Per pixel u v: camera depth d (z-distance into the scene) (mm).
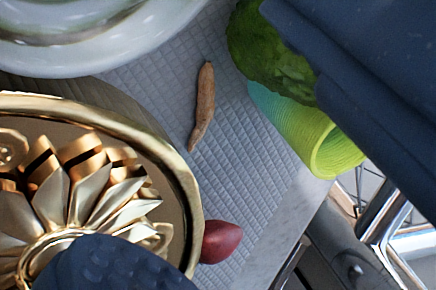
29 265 263
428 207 56
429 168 57
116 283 93
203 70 286
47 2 222
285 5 84
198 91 294
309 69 238
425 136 59
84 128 250
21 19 218
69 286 89
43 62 221
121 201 270
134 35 236
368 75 68
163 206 303
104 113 248
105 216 270
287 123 290
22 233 251
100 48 232
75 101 239
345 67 71
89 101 245
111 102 257
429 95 60
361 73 68
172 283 104
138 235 292
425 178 57
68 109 238
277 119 296
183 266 341
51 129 242
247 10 250
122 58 233
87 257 96
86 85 254
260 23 245
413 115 61
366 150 65
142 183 272
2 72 230
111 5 233
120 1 234
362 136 65
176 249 330
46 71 221
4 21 214
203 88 291
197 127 308
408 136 60
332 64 72
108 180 263
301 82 245
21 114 230
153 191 287
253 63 256
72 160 257
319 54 75
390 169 61
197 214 317
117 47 234
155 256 110
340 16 75
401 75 63
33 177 247
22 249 257
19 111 228
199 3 235
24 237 253
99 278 92
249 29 250
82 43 230
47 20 224
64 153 253
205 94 293
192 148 316
